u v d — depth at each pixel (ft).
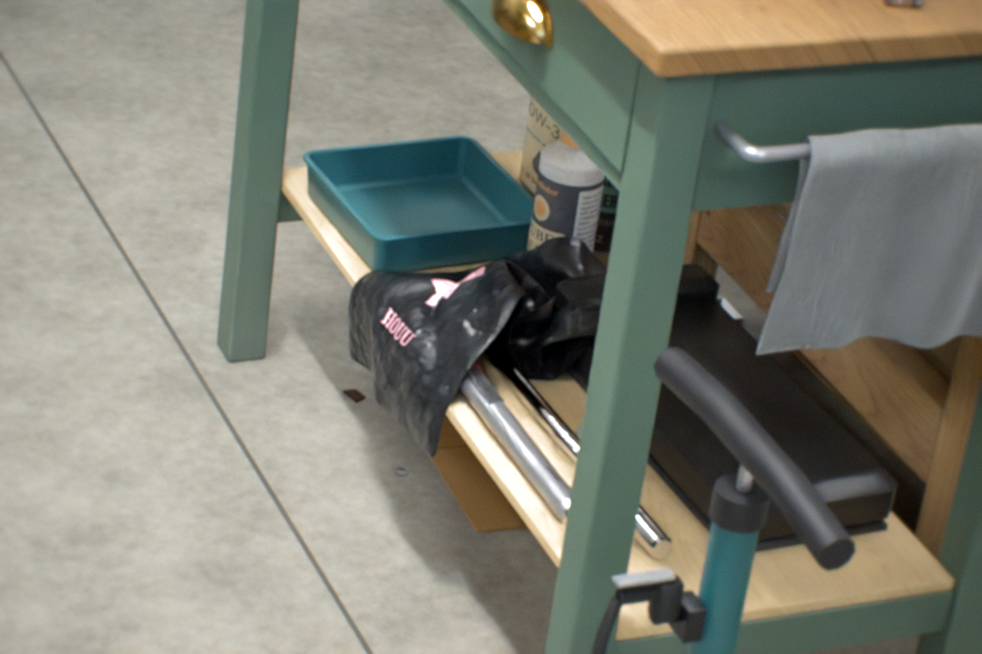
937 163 7.482
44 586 9.304
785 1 7.470
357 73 13.029
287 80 10.142
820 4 7.481
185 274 11.212
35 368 10.466
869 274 7.580
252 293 10.543
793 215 7.493
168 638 9.141
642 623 8.232
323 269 11.385
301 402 10.487
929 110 7.655
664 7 7.337
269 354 10.758
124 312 10.897
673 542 8.620
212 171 12.005
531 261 9.720
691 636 6.980
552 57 7.826
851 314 7.616
